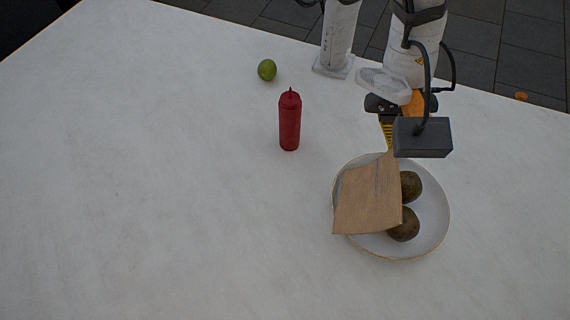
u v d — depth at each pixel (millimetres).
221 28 1188
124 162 876
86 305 685
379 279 718
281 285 710
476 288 709
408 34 422
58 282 709
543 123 960
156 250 749
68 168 865
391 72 487
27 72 1058
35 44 1132
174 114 967
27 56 1099
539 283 716
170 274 720
